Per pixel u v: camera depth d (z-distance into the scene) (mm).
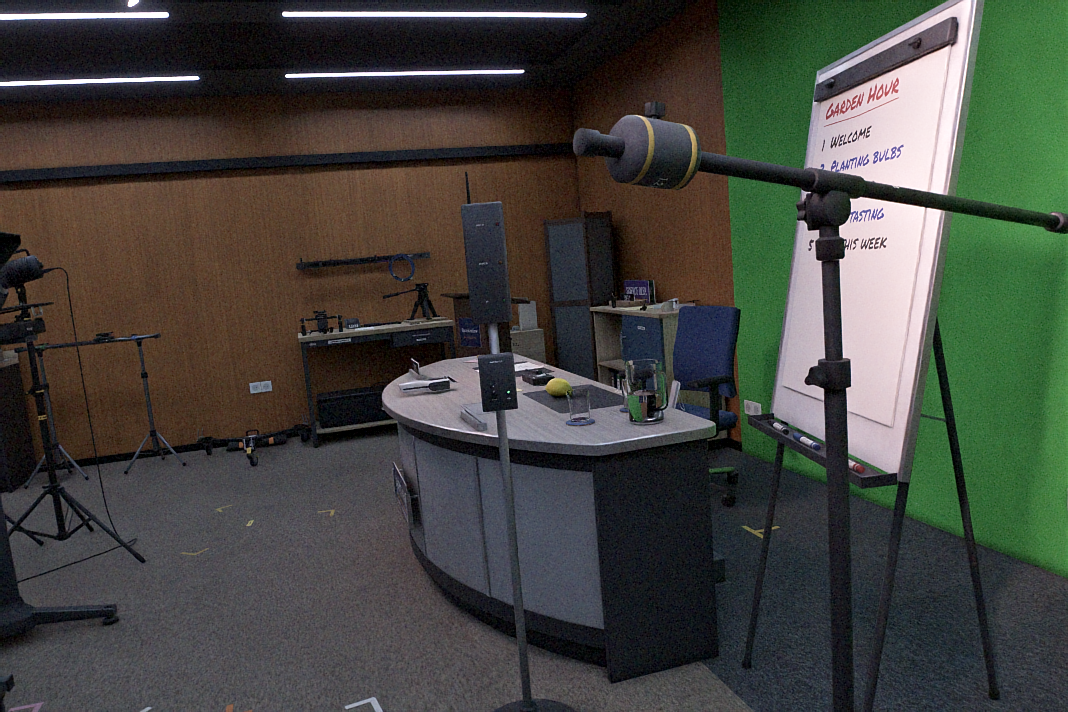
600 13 4775
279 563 3575
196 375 6143
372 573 3366
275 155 6155
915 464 3401
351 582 3286
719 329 3994
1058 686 2110
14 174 5578
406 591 3148
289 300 6297
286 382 6354
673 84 5064
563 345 6766
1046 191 2646
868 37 3357
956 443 1976
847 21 3468
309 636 2820
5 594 2919
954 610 2592
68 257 5790
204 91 5818
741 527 3533
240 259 6155
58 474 5753
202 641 2845
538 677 2415
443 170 6560
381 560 3510
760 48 4116
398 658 2607
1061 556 2753
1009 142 2760
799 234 2220
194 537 4045
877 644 1671
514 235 6799
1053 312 2677
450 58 5630
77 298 5836
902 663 2305
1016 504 2916
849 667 1174
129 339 5538
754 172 1004
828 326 1113
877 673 1677
